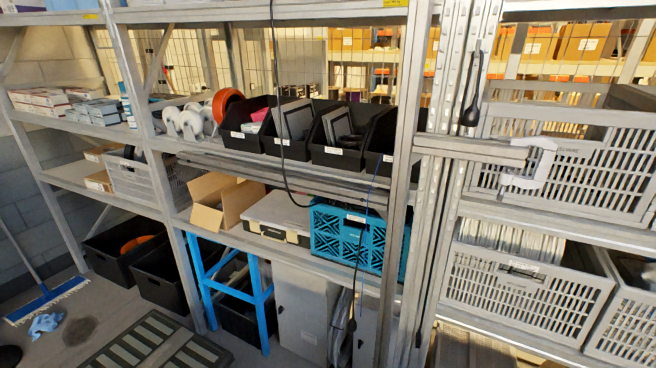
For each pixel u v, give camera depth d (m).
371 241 0.978
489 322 0.867
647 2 0.487
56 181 1.758
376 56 3.025
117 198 1.544
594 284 0.708
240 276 1.963
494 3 0.567
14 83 1.809
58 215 1.982
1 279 1.928
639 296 0.668
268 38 1.602
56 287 2.053
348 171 0.909
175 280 2.113
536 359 1.601
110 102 1.467
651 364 0.720
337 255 1.072
